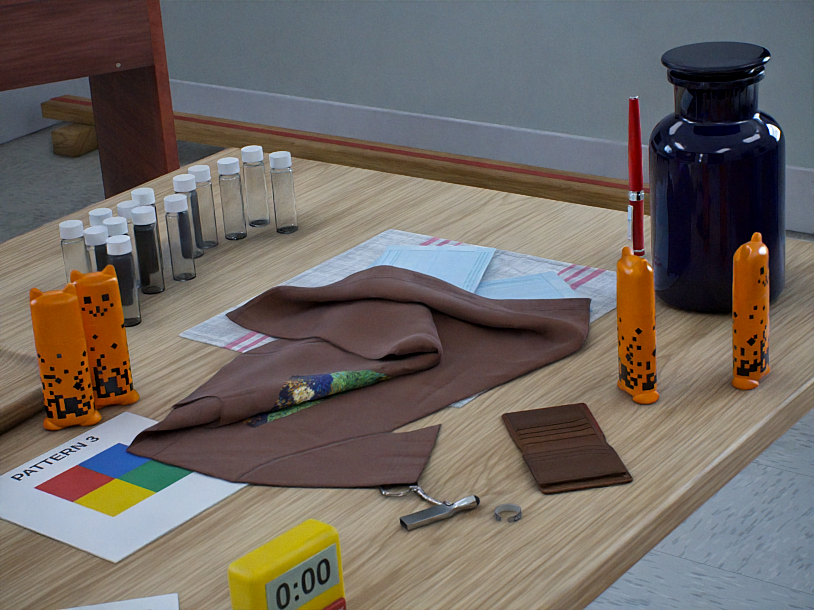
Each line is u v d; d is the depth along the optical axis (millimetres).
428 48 4150
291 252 1670
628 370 1323
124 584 1139
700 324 1452
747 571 2522
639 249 1591
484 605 1087
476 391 1359
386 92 4268
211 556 1164
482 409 1336
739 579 2504
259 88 4507
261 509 1218
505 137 4086
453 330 1450
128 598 1123
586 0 3856
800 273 1536
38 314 1319
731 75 1415
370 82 4287
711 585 2495
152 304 1575
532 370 1389
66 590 1138
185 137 4410
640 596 2481
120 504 1235
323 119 4395
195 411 1331
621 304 1311
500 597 1094
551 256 1614
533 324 1433
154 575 1147
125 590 1133
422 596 1101
